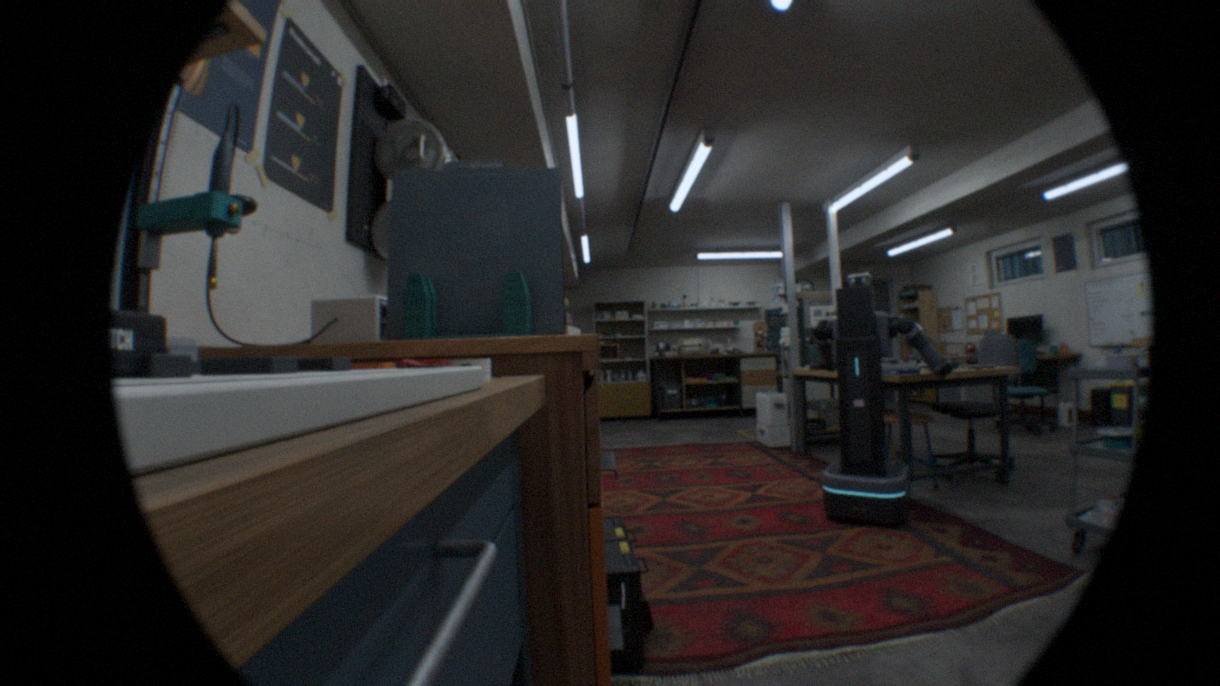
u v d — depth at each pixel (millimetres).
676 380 6785
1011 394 4003
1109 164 2874
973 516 2173
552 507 574
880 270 7250
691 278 7007
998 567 1594
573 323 6834
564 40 1747
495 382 408
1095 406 3882
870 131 2769
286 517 86
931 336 6653
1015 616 1250
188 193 684
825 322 2614
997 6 1546
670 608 1572
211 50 523
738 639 1359
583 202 3981
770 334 6523
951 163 3235
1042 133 2541
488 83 1693
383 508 131
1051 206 4174
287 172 979
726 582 1745
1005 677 970
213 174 423
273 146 921
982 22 1671
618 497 2921
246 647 67
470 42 1444
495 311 652
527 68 1698
